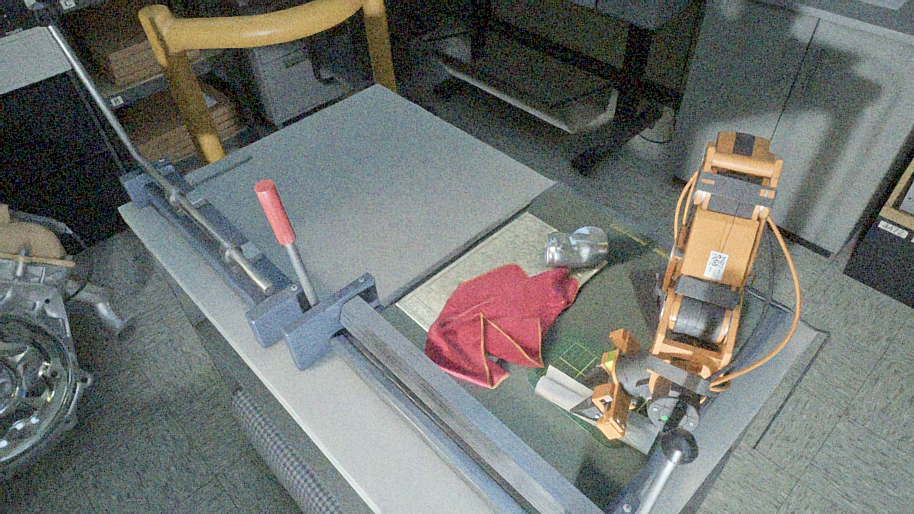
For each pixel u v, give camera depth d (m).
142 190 1.270
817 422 1.863
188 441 1.890
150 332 2.202
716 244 0.682
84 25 2.570
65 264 1.661
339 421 0.918
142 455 1.862
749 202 0.663
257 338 1.006
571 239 1.042
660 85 3.099
